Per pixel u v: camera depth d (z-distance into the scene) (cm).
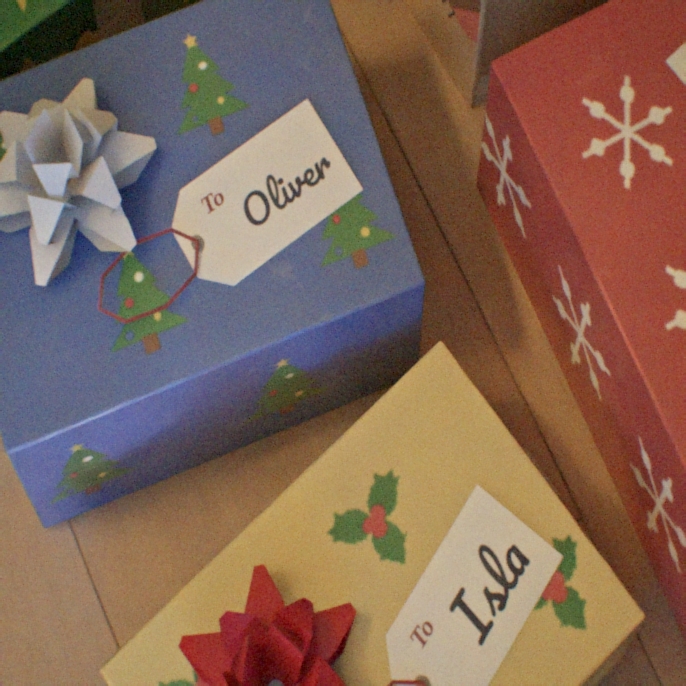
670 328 59.6
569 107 62.5
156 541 66.5
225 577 59.8
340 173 62.6
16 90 64.0
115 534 66.6
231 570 59.9
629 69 63.0
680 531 60.8
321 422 68.1
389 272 61.4
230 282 61.2
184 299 61.1
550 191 61.7
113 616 65.5
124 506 67.0
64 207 60.9
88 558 66.3
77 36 68.8
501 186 67.7
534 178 63.1
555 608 59.4
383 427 61.6
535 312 69.4
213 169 62.7
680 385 58.9
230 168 62.7
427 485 60.9
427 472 61.1
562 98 62.6
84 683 64.6
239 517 66.8
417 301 62.4
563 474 67.3
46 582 65.9
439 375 62.3
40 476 62.0
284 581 59.8
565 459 67.5
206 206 62.2
